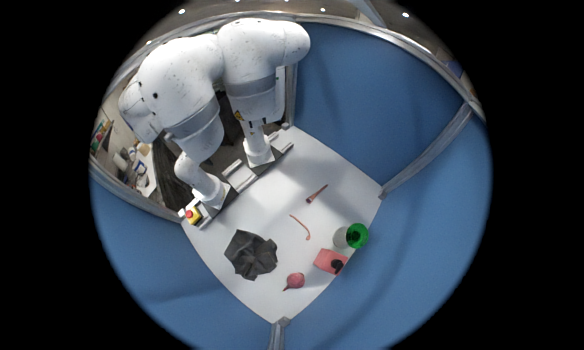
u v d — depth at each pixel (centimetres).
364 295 20.7
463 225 7.1
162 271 17.4
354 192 62.5
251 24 6.9
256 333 19.5
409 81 23.0
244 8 144.2
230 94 14.6
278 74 31.6
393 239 30.0
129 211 18.5
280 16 22.7
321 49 35.6
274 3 135.8
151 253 18.4
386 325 6.9
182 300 14.6
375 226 48.2
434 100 19.5
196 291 22.8
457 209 10.7
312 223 55.0
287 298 37.8
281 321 29.1
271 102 18.8
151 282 10.3
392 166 51.1
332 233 52.7
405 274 15.2
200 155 14.7
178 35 9.5
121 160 52.8
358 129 53.4
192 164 34.1
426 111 24.6
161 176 69.9
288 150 73.0
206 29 13.7
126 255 8.1
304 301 37.1
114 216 10.2
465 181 10.3
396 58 20.5
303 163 69.9
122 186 17.5
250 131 47.1
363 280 27.0
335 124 61.1
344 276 37.8
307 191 62.3
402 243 24.5
